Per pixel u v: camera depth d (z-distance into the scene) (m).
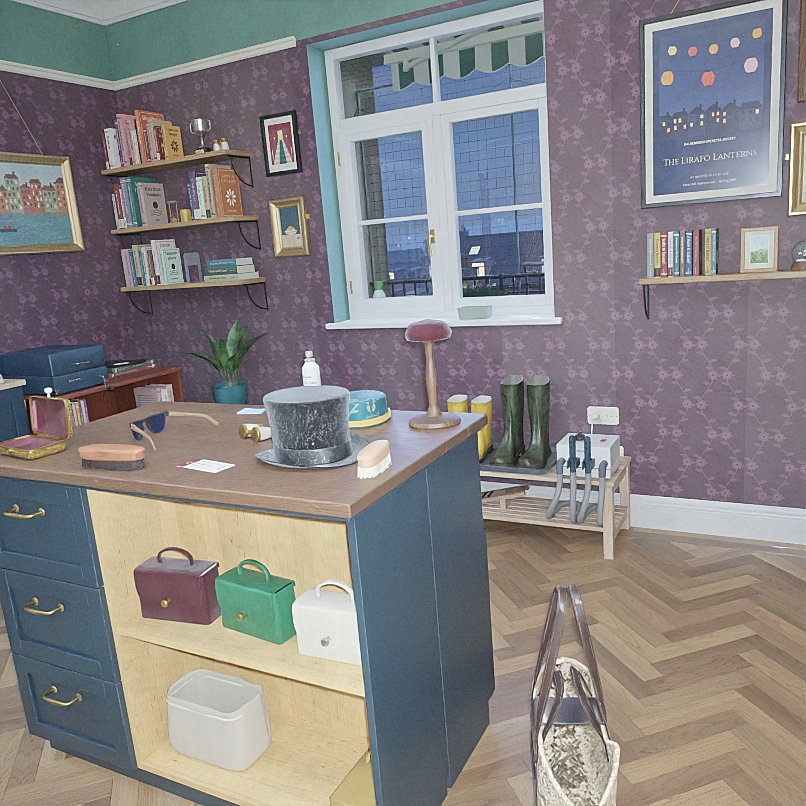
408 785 1.617
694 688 2.158
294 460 1.593
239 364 4.245
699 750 1.904
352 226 3.863
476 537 1.930
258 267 4.021
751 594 2.666
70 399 3.479
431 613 1.696
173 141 3.928
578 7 2.972
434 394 1.844
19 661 2.006
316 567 1.856
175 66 3.936
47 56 3.819
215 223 3.924
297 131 3.699
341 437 1.601
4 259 3.644
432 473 1.677
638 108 2.955
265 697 2.057
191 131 3.882
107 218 4.183
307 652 1.599
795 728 1.956
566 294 3.265
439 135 3.532
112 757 1.904
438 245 3.653
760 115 2.756
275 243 3.892
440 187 3.591
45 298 3.851
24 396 3.418
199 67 3.881
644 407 3.221
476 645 1.954
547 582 2.885
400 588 1.554
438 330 1.771
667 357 3.127
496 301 3.600
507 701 2.169
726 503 3.146
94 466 1.705
